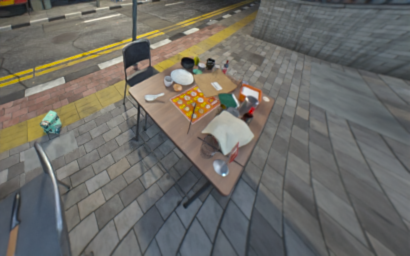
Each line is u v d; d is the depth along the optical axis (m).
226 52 2.676
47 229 0.510
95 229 0.729
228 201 0.806
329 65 2.020
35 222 0.526
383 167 0.988
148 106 0.869
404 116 1.331
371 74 1.834
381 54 1.792
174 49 2.888
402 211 0.846
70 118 1.540
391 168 0.991
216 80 1.028
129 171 1.046
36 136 1.315
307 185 0.864
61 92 1.907
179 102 0.880
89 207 0.822
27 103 1.708
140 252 0.661
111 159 1.143
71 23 4.535
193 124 0.731
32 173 1.001
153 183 0.954
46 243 0.483
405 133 1.199
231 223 0.730
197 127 0.711
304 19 2.270
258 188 0.849
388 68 1.792
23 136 1.304
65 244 0.381
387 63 1.786
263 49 2.668
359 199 0.850
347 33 1.916
